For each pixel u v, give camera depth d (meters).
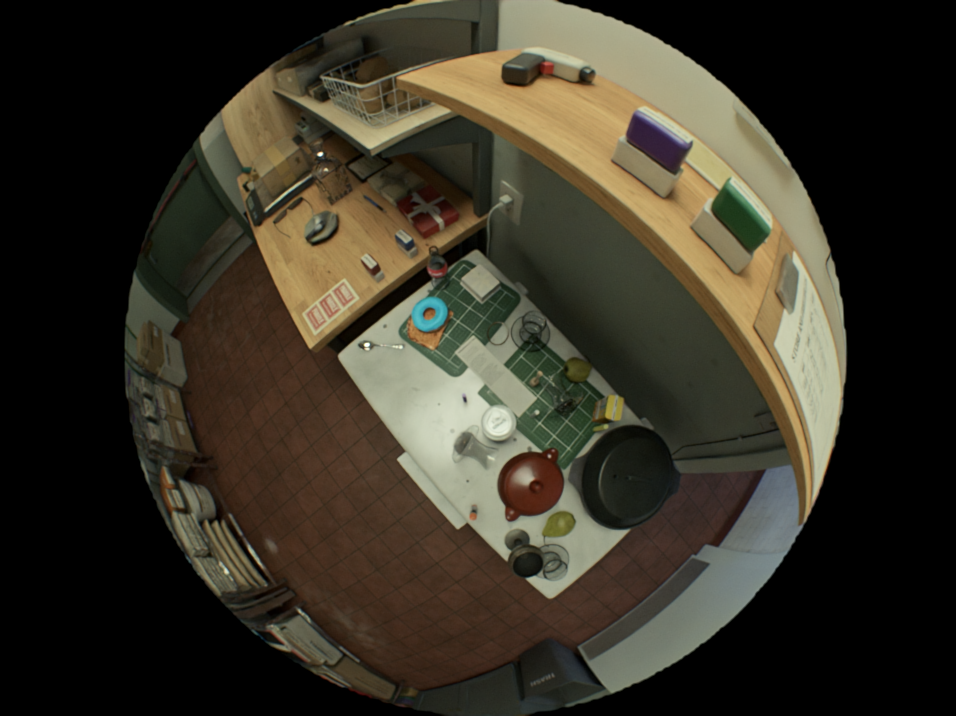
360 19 0.149
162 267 1.328
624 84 0.315
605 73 0.319
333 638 1.197
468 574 1.421
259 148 1.070
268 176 0.821
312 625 1.215
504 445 0.806
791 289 0.201
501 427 0.709
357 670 0.919
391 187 0.939
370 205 0.963
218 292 1.880
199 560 0.620
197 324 1.802
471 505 0.761
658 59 0.206
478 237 1.168
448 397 0.839
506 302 0.914
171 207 1.017
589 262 0.759
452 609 1.349
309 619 1.232
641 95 0.311
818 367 0.189
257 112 0.824
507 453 0.801
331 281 0.879
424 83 0.297
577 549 0.725
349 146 1.075
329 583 1.353
